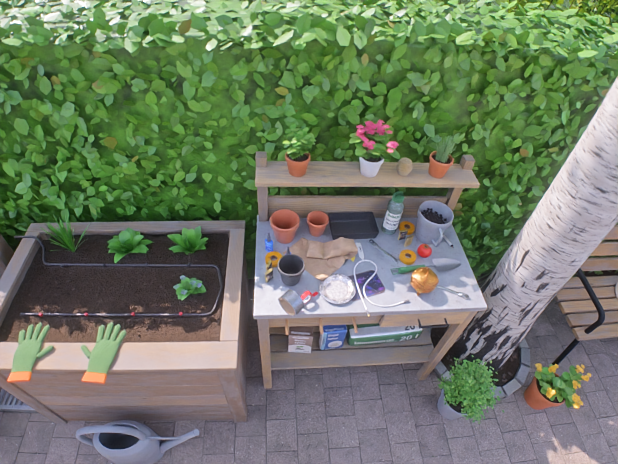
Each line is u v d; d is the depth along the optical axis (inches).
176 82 57.00
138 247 67.63
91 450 71.16
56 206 73.92
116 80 54.66
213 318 61.14
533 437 77.39
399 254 66.92
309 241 66.19
